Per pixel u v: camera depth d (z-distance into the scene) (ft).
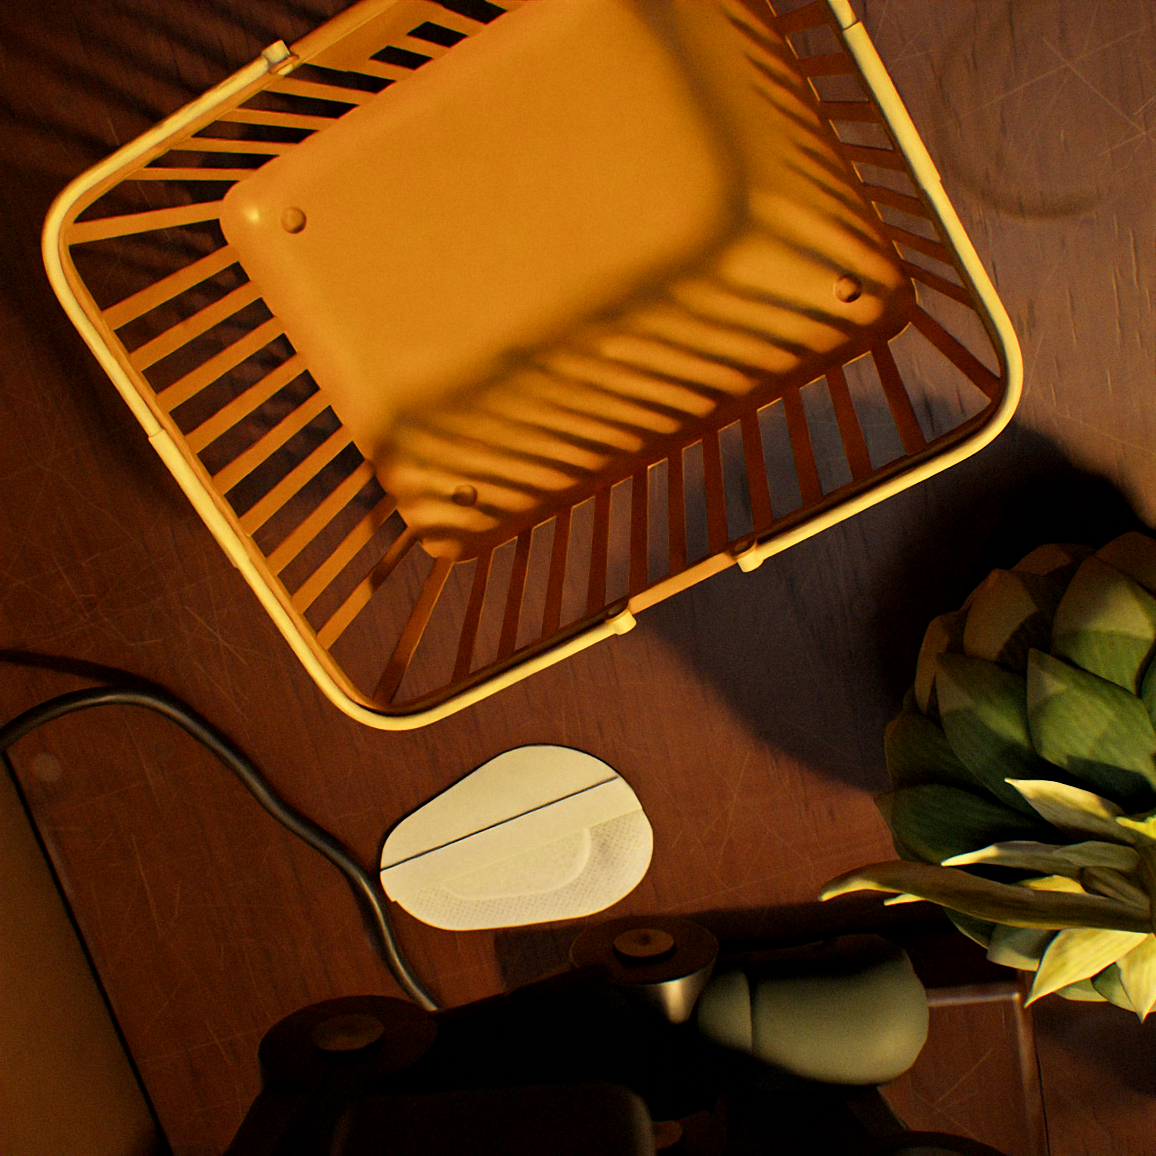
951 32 1.248
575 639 1.167
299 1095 0.412
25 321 1.419
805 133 1.272
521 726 1.500
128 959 1.644
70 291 1.125
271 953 1.621
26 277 1.405
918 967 1.449
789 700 1.459
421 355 1.376
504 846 1.533
